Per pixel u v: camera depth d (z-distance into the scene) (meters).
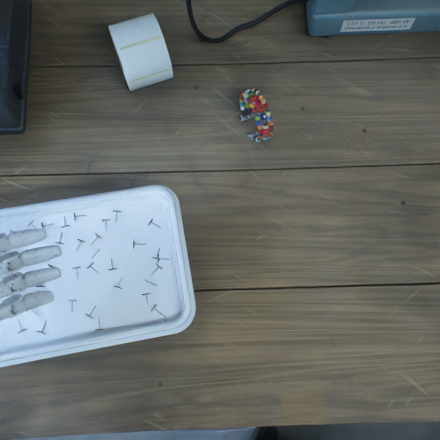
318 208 0.676
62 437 1.418
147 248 0.578
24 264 0.493
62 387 0.611
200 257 0.655
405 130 0.708
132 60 0.653
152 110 0.710
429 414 0.610
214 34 0.744
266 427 1.303
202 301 0.640
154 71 0.669
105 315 0.557
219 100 0.716
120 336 0.537
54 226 0.583
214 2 0.758
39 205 0.574
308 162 0.693
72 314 0.557
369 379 0.619
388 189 0.685
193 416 0.604
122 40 0.649
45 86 0.717
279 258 0.657
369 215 0.675
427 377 0.621
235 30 0.740
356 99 0.720
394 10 0.699
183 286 0.552
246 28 0.748
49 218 0.585
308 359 0.624
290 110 0.714
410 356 0.627
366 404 0.612
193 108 0.712
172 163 0.690
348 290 0.647
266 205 0.676
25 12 0.709
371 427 1.438
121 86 0.719
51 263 0.571
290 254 0.659
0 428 0.598
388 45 0.744
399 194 0.683
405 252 0.662
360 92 0.723
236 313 0.637
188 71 0.727
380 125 0.710
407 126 0.710
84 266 0.571
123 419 0.602
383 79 0.729
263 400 0.610
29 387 0.610
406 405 0.612
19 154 0.689
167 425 0.601
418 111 0.716
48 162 0.687
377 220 0.673
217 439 1.422
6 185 0.677
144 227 0.584
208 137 0.701
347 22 0.707
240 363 0.621
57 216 0.586
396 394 0.615
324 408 0.609
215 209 0.673
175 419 0.603
